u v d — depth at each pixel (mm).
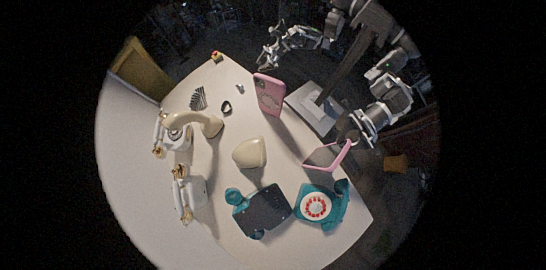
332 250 222
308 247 247
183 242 143
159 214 151
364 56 1880
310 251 237
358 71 1543
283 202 274
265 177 349
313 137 384
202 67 541
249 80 471
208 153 376
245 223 208
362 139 163
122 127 137
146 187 168
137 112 250
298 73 1426
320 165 212
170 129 193
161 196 212
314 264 200
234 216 209
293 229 284
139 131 241
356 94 1329
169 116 195
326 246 237
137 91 254
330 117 698
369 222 240
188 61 1787
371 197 850
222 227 287
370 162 1006
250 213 228
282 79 1386
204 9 2488
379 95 146
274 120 406
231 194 268
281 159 365
